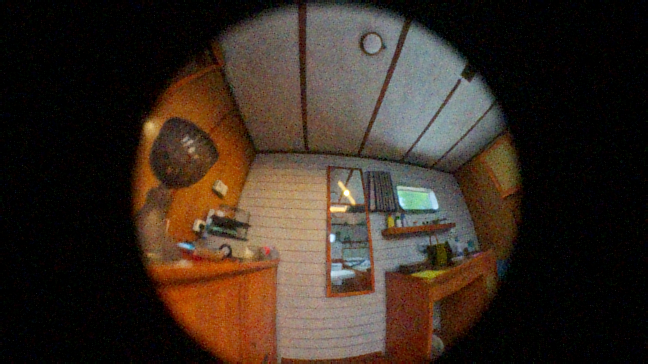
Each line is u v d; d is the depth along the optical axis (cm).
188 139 16.1
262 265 51.7
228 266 27.8
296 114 91.4
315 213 101.8
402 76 57.2
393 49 42.4
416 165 142.2
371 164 132.9
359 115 92.0
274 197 104.8
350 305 71.4
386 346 53.2
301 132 109.2
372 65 54.5
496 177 70.1
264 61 50.1
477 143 89.8
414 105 75.4
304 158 127.8
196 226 49.3
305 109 87.1
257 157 124.2
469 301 44.1
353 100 80.0
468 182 121.8
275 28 33.0
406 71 53.3
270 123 97.1
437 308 66.7
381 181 111.1
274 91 71.1
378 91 71.0
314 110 88.8
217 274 24.3
